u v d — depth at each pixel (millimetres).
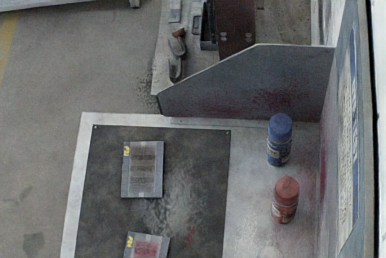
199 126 1802
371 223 922
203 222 1684
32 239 2642
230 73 1565
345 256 1100
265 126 1783
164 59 2038
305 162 1733
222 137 1778
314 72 1524
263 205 1694
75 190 1753
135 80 2911
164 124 1813
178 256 1652
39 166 2776
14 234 2656
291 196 1480
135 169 1749
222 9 1740
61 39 3038
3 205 2714
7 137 2848
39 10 3123
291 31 2044
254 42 1881
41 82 2950
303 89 1607
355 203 1009
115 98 2882
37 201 2710
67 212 1729
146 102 2861
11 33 3081
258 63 1509
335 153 1340
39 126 2857
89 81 2929
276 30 2050
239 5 1715
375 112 1013
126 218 1705
